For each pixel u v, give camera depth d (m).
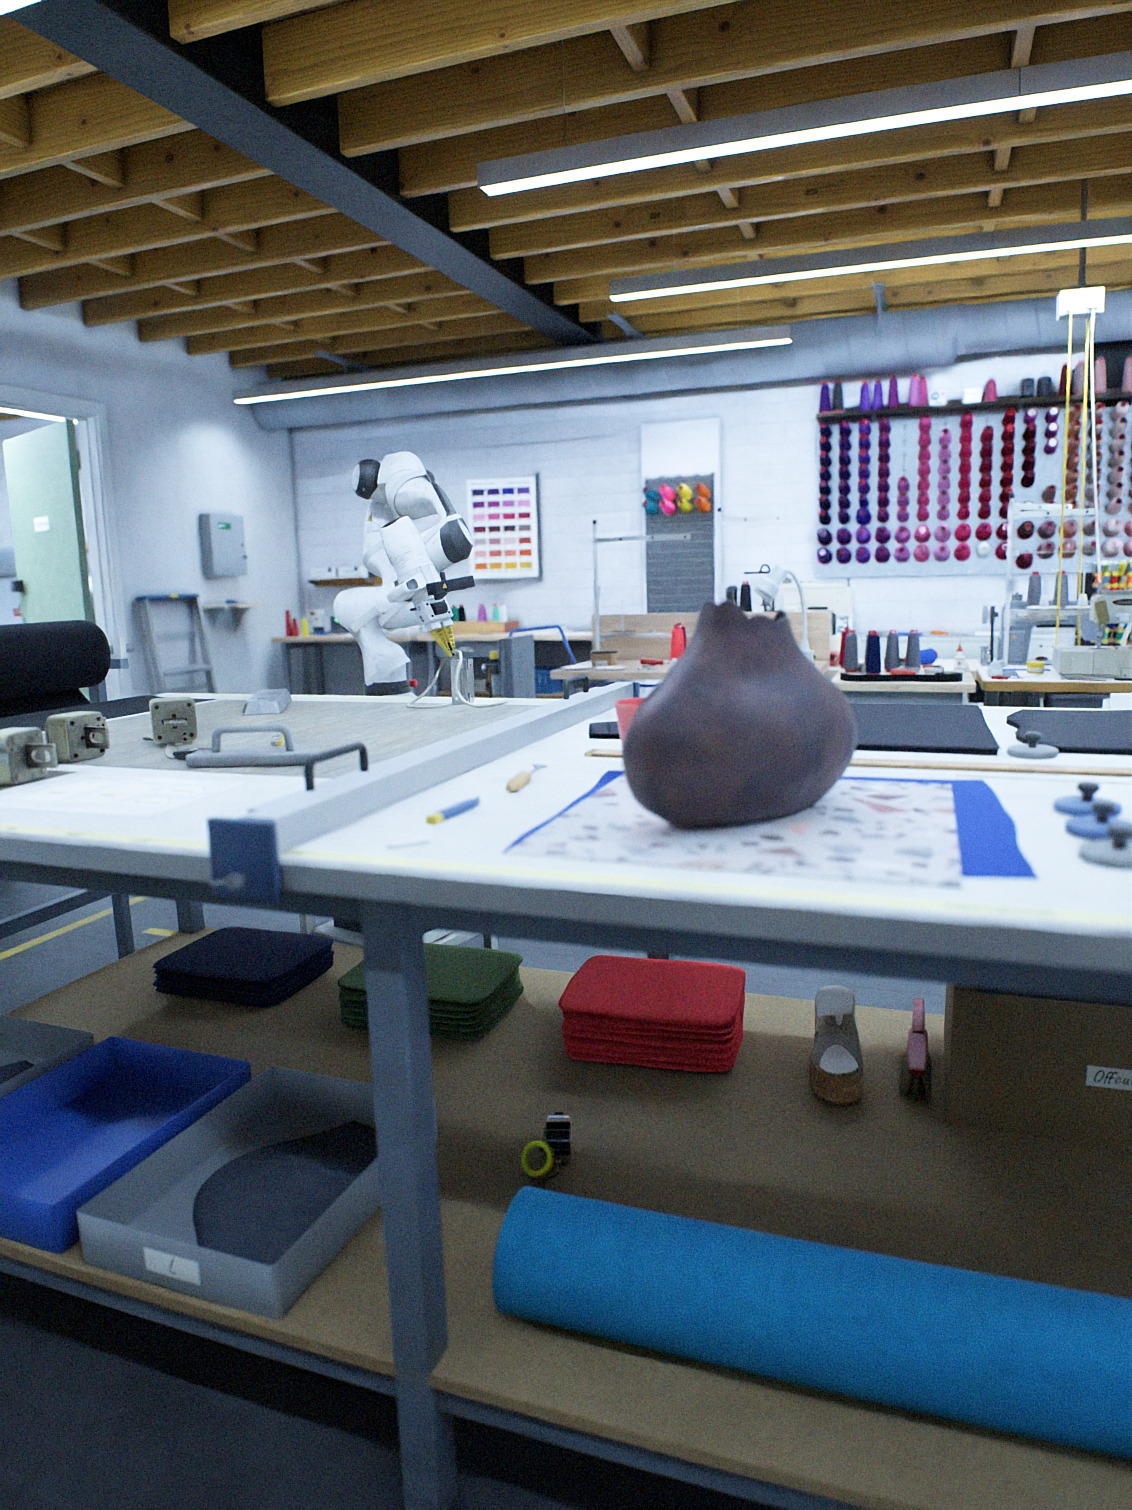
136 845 1.060
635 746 0.997
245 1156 1.545
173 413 5.409
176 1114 1.700
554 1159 1.523
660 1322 1.090
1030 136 2.975
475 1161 1.548
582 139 3.087
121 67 2.346
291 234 3.906
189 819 1.164
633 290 3.713
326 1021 2.066
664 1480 1.233
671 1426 1.041
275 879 0.978
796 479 5.370
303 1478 1.247
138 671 5.241
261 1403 1.369
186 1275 1.250
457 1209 1.428
